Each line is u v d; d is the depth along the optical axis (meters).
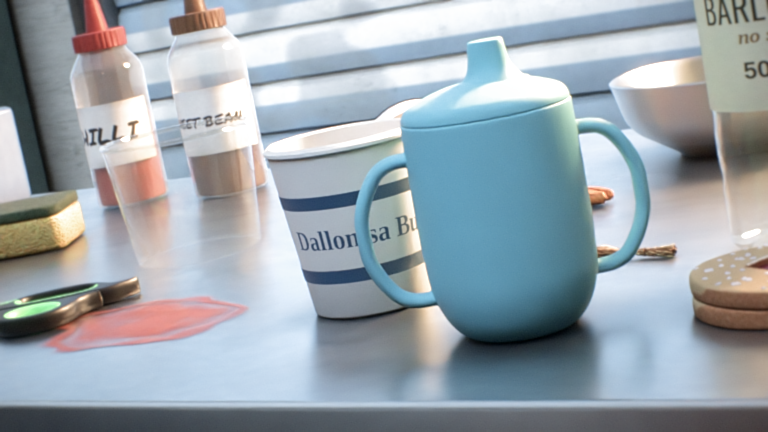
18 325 0.714
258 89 2.507
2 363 0.668
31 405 0.588
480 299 0.527
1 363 0.668
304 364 0.566
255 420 0.527
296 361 0.573
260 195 1.043
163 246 0.905
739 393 0.436
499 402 0.475
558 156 0.520
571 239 0.525
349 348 0.577
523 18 2.207
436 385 0.505
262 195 1.041
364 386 0.521
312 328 0.621
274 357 0.585
